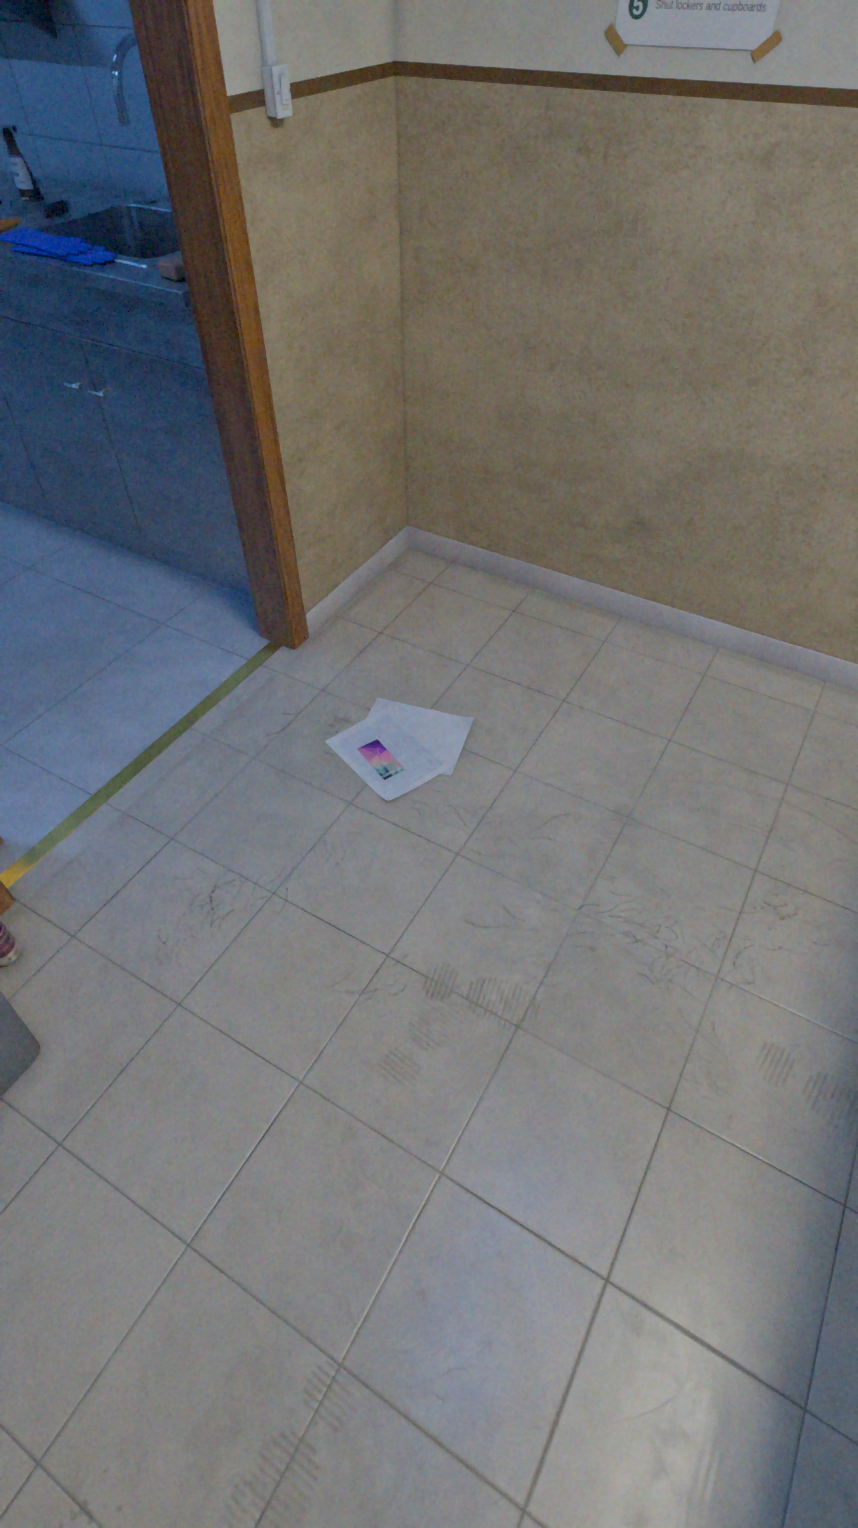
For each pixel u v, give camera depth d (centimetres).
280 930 163.6
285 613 217.4
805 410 176.1
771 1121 137.0
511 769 194.3
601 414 200.7
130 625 235.4
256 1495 105.2
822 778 191.5
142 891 170.5
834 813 184.0
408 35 169.4
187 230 154.1
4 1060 137.0
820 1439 108.7
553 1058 144.8
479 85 168.5
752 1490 105.2
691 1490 105.2
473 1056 145.1
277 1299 119.9
